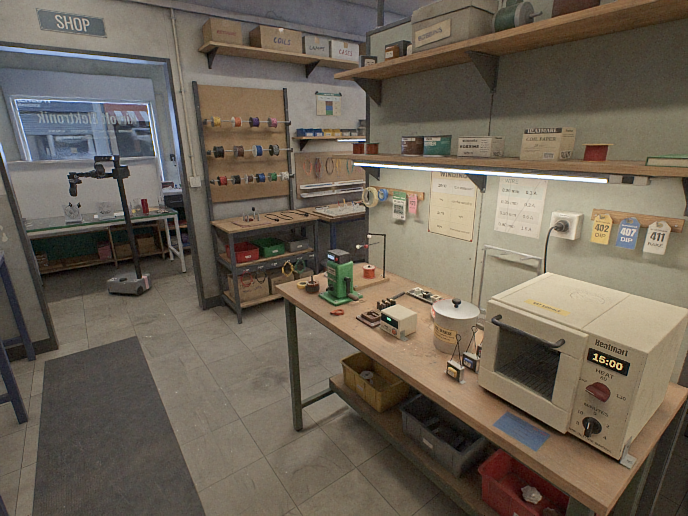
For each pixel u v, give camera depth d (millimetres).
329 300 1558
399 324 1255
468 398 978
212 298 3474
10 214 2477
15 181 3769
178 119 2933
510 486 1384
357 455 1837
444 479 1420
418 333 1308
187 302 3620
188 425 2048
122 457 1843
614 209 1065
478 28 1155
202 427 2032
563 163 950
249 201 3460
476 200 1425
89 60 5649
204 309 3448
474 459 1461
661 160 795
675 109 919
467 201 1458
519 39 1035
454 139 1453
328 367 2551
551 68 1125
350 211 3517
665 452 1078
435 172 1558
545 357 1078
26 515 1565
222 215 3339
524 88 1201
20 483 1713
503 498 1244
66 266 4366
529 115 1205
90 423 2068
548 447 820
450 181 1505
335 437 1950
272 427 2025
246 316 3312
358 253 4441
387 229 1877
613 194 1059
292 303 1719
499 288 1420
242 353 2735
